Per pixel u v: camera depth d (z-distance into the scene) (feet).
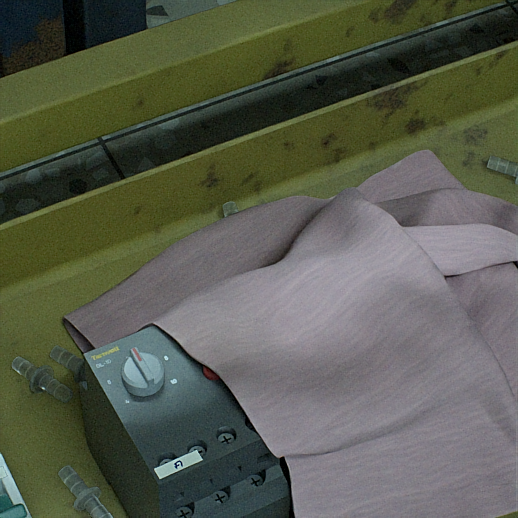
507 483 1.519
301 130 1.898
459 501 1.530
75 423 1.730
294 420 1.448
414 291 1.541
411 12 1.958
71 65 1.788
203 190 1.894
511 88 2.075
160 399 1.464
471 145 2.046
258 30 1.842
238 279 1.593
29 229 1.774
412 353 1.505
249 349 1.501
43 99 1.750
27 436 1.715
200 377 1.483
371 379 1.496
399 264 1.567
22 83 1.766
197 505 1.474
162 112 1.863
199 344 1.494
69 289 1.856
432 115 2.026
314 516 1.508
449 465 1.526
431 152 1.994
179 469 1.411
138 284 1.811
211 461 1.420
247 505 1.489
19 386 1.759
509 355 1.555
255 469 1.487
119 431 1.477
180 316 1.522
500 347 1.558
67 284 1.861
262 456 1.486
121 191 1.808
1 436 1.713
